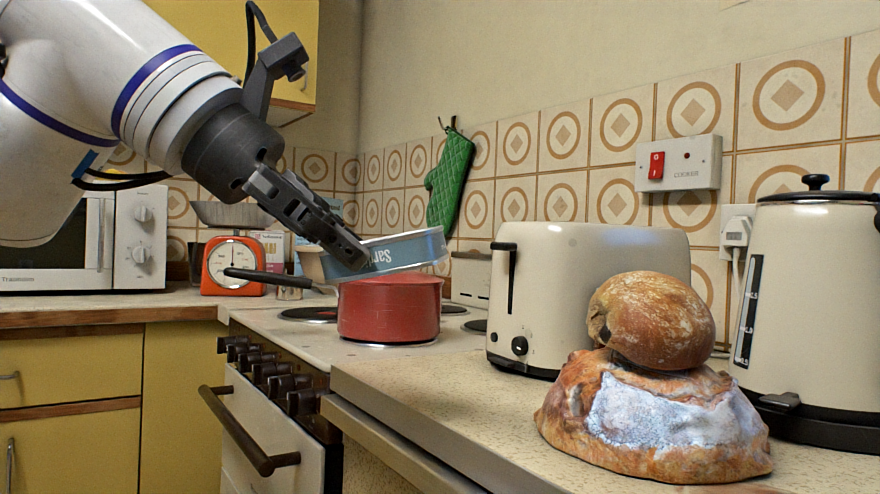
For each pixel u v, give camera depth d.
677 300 0.436
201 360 1.302
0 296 1.254
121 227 1.356
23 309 1.106
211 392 1.063
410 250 0.449
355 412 0.648
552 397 0.483
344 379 0.687
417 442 0.542
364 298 0.860
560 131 1.230
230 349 1.057
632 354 0.432
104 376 1.200
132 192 1.367
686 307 0.436
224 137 0.448
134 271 1.373
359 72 2.119
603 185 1.126
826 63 0.798
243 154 0.449
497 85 1.428
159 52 0.439
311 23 1.687
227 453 1.150
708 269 0.936
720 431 0.399
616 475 0.412
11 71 0.438
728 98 0.916
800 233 0.519
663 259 0.739
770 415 0.510
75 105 0.447
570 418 0.442
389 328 0.855
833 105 0.789
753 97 0.882
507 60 1.397
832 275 0.501
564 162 1.217
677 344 0.422
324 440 0.740
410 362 0.754
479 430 0.497
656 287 0.444
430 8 1.709
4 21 0.433
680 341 0.422
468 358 0.793
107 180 1.424
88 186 0.488
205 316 1.283
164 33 0.452
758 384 0.534
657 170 0.979
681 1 0.999
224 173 0.450
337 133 2.078
